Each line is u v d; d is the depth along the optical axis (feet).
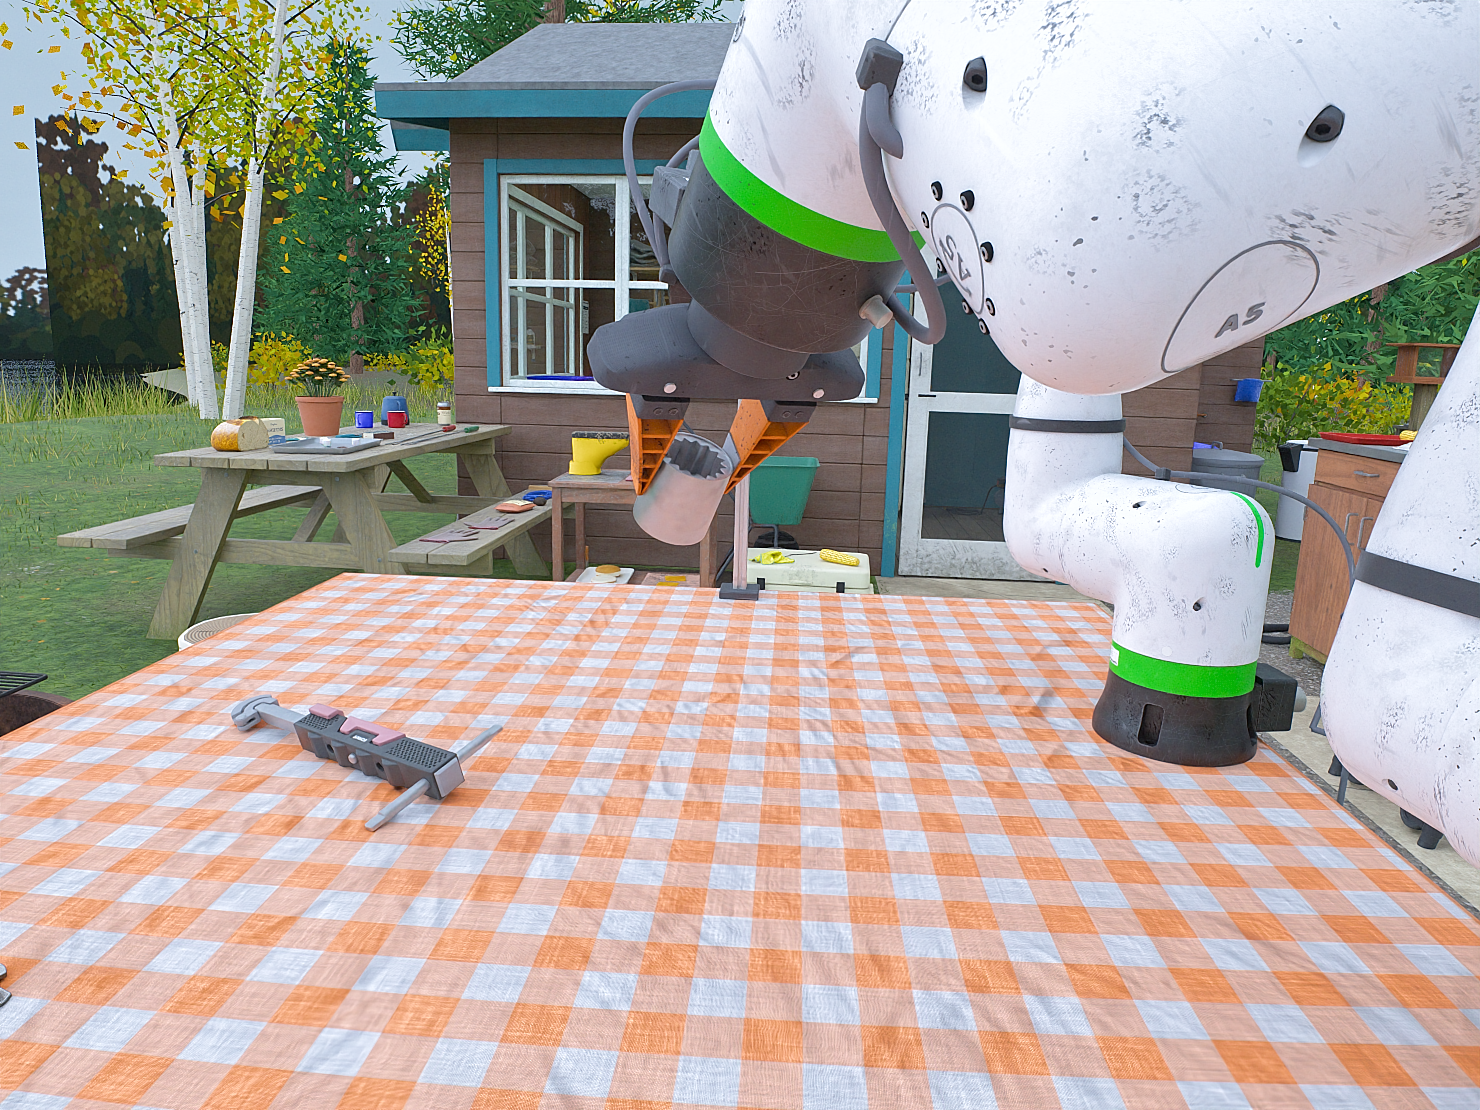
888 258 1.187
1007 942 1.937
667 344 1.394
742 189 1.136
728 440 1.712
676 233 1.291
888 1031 1.666
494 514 13.270
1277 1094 1.520
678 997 1.743
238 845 2.218
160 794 2.454
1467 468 1.509
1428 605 1.526
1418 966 1.861
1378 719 1.563
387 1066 1.540
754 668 3.642
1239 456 16.362
